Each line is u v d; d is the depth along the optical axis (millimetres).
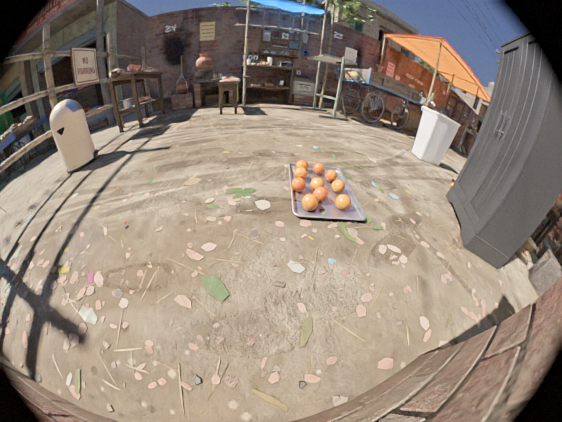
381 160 1217
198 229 561
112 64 1218
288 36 2437
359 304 400
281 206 681
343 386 250
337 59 1872
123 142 1323
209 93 3032
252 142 1212
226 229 572
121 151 1128
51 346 145
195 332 324
